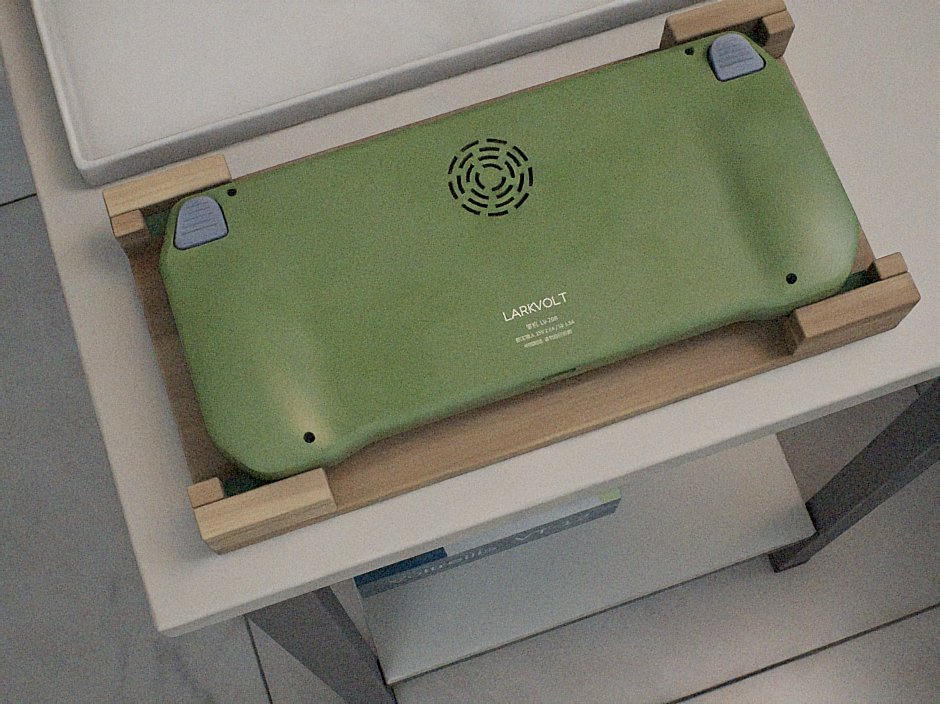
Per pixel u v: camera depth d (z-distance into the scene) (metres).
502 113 0.457
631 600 1.045
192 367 0.430
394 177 0.450
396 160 0.452
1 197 1.298
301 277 0.440
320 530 0.452
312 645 0.688
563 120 0.456
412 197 0.448
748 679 1.175
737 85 0.460
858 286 0.455
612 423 0.461
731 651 1.182
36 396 1.243
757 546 1.038
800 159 0.447
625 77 0.461
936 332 0.473
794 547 1.119
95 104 0.494
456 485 0.457
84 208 0.484
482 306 0.438
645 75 0.461
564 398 0.456
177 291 0.437
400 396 0.429
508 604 1.025
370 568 0.462
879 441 0.863
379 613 1.023
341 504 0.446
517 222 0.446
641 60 0.463
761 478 1.053
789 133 0.451
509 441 0.452
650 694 1.171
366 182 0.449
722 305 0.438
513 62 0.501
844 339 0.463
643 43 0.504
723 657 1.180
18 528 1.208
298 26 0.503
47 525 1.209
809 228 0.441
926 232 0.483
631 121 0.456
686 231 0.445
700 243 0.444
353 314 0.437
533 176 0.450
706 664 1.178
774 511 1.046
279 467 0.421
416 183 0.449
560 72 0.500
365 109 0.496
